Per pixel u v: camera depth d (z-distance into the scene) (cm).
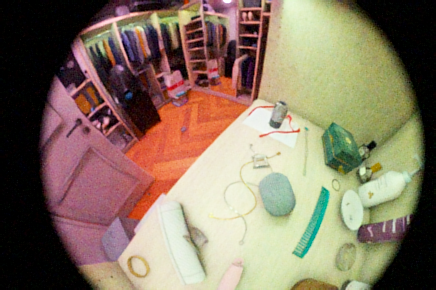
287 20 14.1
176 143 145.6
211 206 19.2
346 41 8.8
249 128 31.3
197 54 191.9
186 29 121.9
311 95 28.0
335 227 14.4
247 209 18.9
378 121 14.0
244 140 28.6
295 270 10.9
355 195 16.2
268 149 27.0
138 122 134.9
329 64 17.0
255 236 15.9
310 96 28.4
